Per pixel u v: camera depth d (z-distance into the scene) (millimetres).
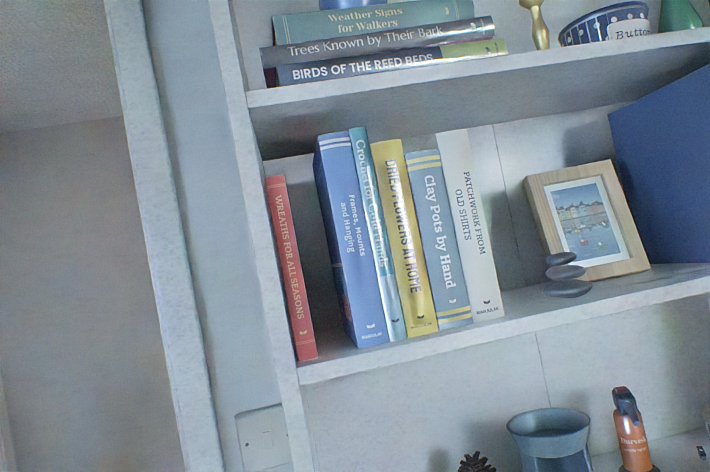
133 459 2233
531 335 827
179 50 802
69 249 2256
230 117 523
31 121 2186
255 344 787
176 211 769
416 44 580
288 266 556
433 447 792
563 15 874
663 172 747
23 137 2262
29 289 2223
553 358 829
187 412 751
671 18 739
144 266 2294
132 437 2239
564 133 859
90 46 1660
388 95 579
